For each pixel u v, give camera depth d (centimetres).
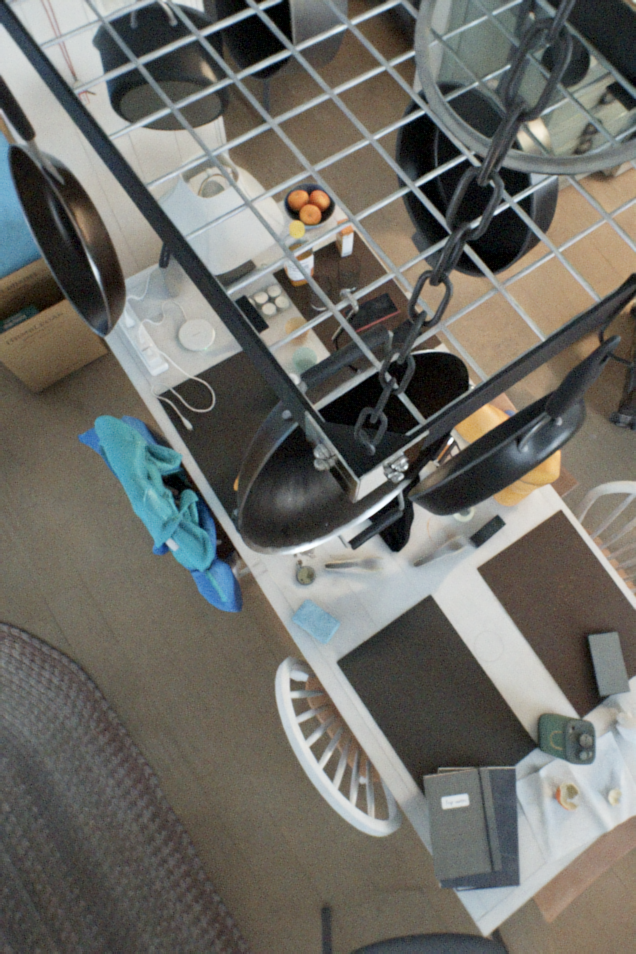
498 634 174.3
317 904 216.0
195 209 163.3
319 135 308.5
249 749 228.1
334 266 202.4
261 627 240.7
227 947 209.3
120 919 208.7
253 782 225.2
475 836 153.3
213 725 229.4
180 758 225.2
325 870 219.2
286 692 159.3
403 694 167.4
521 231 86.1
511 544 181.7
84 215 83.0
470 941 179.2
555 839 160.5
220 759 226.3
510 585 178.3
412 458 43.7
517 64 20.0
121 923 208.3
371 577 175.7
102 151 46.9
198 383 187.0
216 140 234.4
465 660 171.4
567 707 170.4
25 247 223.9
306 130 308.7
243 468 64.6
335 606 172.5
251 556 174.3
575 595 179.1
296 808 224.0
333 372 55.0
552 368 283.5
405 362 75.3
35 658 229.5
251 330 41.0
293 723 152.0
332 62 322.4
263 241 174.9
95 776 220.4
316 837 221.9
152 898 211.3
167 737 226.8
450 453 178.8
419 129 87.4
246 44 103.4
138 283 194.8
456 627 173.8
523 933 219.0
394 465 40.1
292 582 173.3
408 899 218.9
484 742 165.8
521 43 19.5
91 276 103.3
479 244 92.7
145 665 233.1
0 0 46.9
